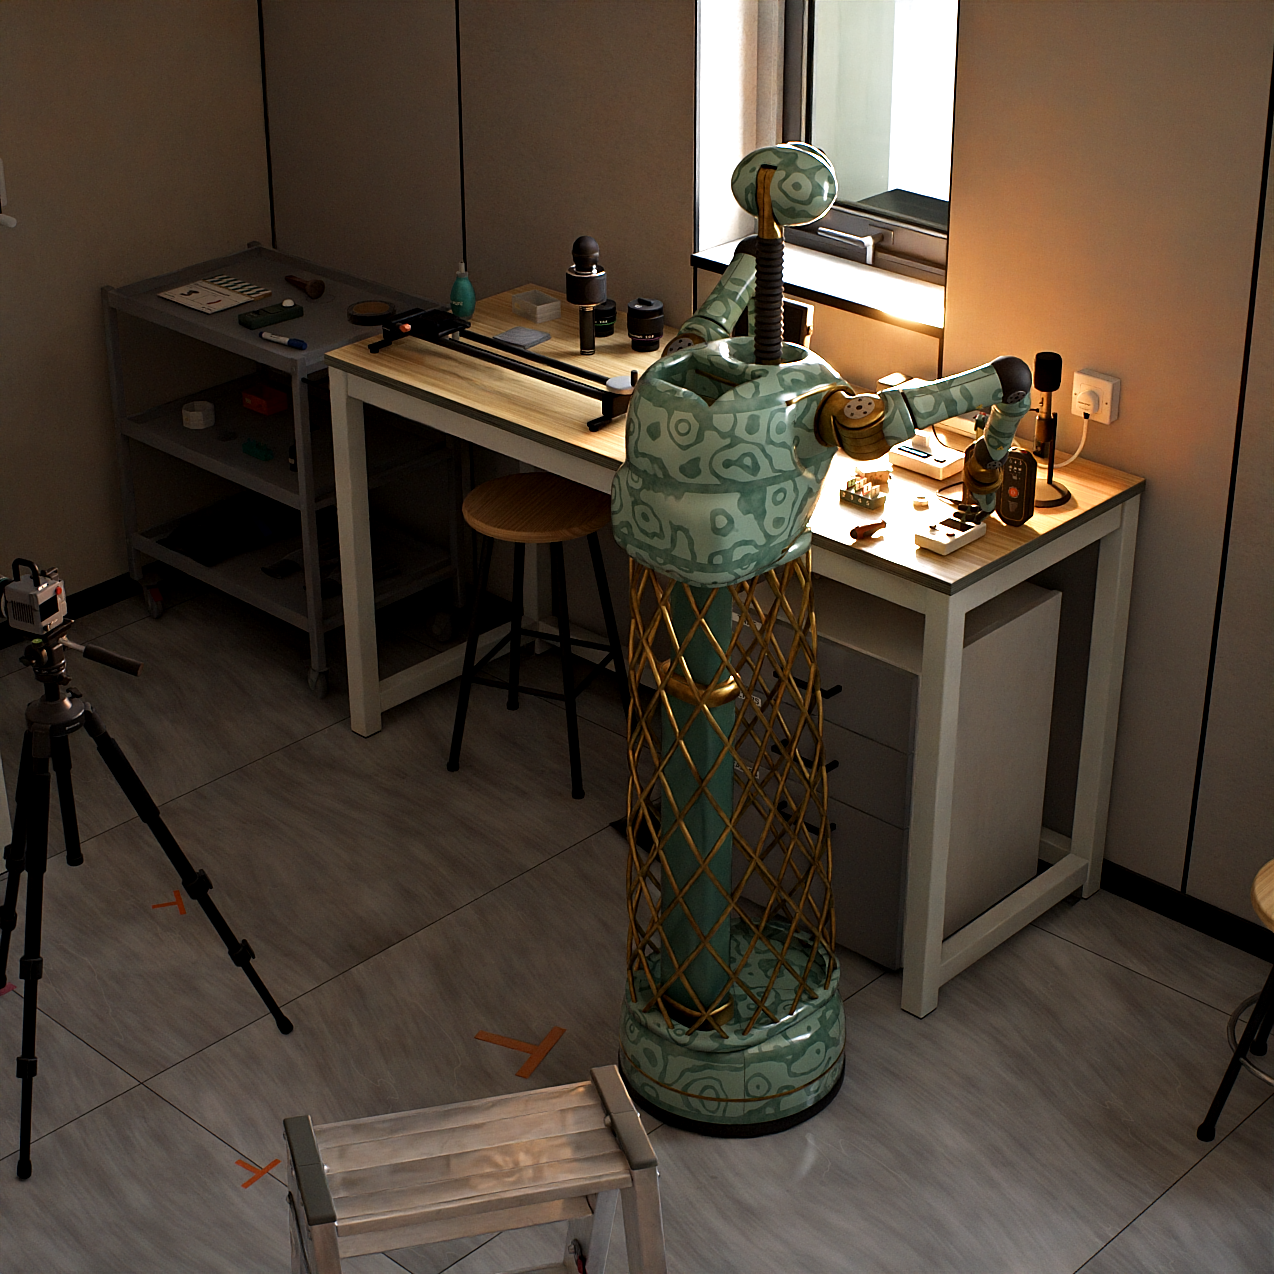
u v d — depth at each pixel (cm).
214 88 568.6
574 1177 288.3
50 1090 423.1
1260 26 391.0
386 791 515.7
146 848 495.3
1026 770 462.7
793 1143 410.7
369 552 517.8
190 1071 428.6
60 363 561.8
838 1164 405.6
